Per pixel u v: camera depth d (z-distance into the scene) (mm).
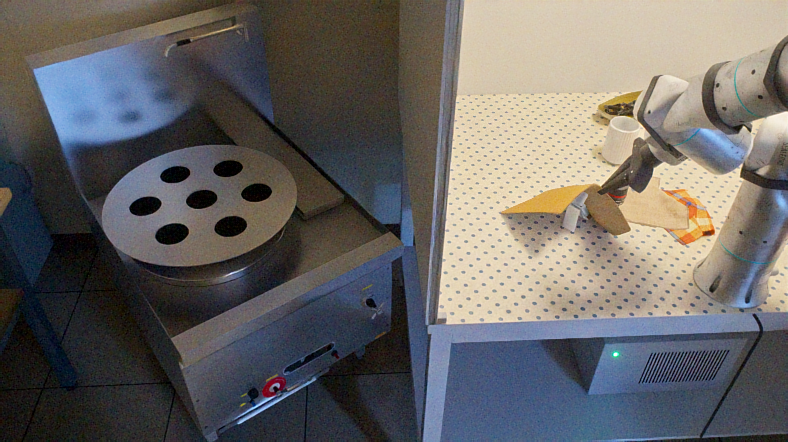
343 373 2297
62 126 1815
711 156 1230
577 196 1502
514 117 2002
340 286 1756
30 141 2377
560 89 2104
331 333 1941
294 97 2328
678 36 2007
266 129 2239
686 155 1263
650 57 2048
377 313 1911
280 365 1875
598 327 1437
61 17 2087
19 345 2364
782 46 969
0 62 2173
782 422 1912
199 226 1736
